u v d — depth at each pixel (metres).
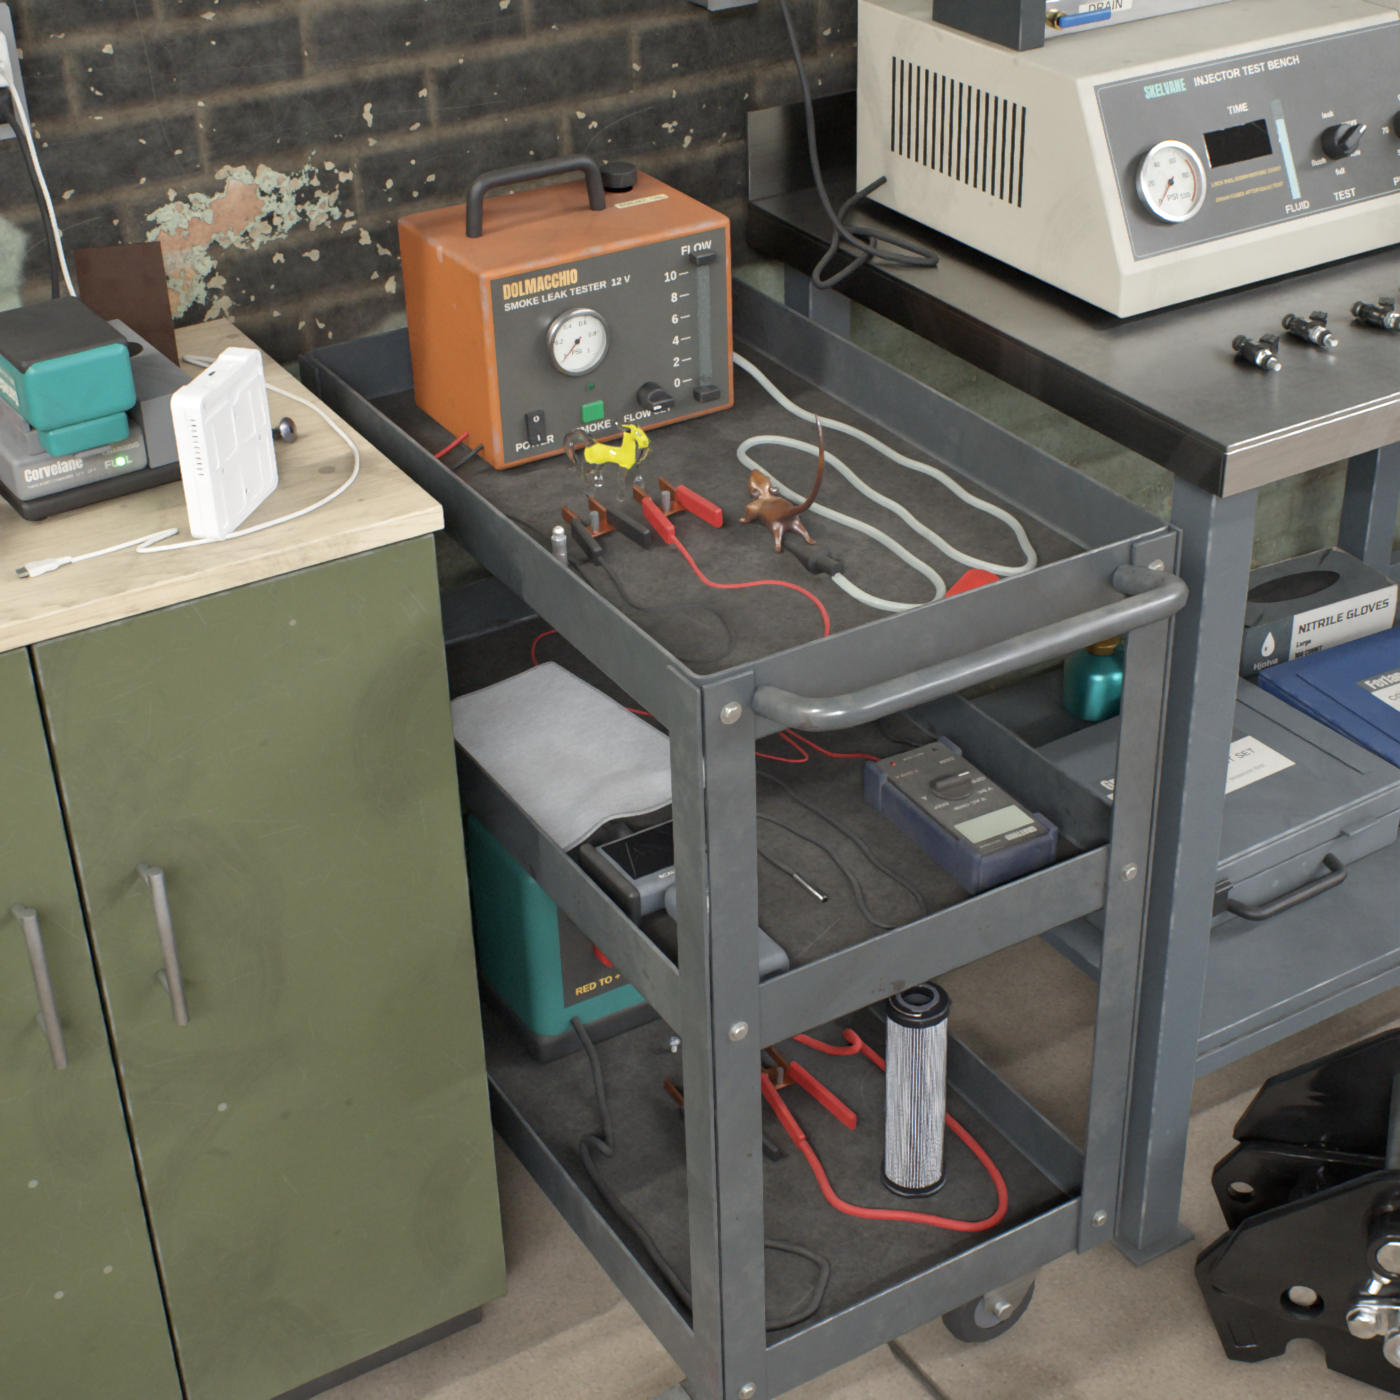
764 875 1.915
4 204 1.907
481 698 2.170
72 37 1.880
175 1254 1.874
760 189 2.251
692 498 1.861
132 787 1.658
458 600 2.255
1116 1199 2.065
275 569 1.633
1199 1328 2.157
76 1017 1.720
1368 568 2.806
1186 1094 2.161
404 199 2.098
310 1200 1.925
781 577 1.779
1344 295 1.995
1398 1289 1.972
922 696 1.528
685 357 1.984
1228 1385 2.097
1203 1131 2.391
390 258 2.115
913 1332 2.163
